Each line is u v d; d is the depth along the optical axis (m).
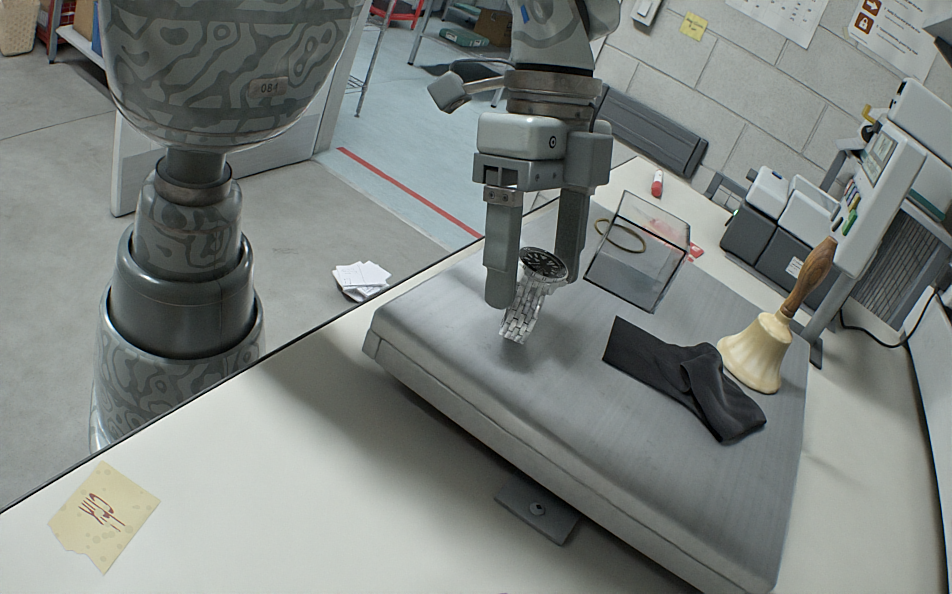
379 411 0.457
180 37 0.586
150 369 0.881
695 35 1.760
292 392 0.440
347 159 2.884
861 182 0.725
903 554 0.504
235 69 0.655
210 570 0.304
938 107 1.007
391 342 0.454
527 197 2.265
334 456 0.408
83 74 2.734
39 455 1.139
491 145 0.396
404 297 0.475
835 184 1.678
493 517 0.412
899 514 0.561
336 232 2.348
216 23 0.606
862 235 0.644
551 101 0.395
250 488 0.361
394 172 2.938
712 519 0.388
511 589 0.367
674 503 0.390
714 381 0.488
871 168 0.690
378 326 0.456
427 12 4.337
